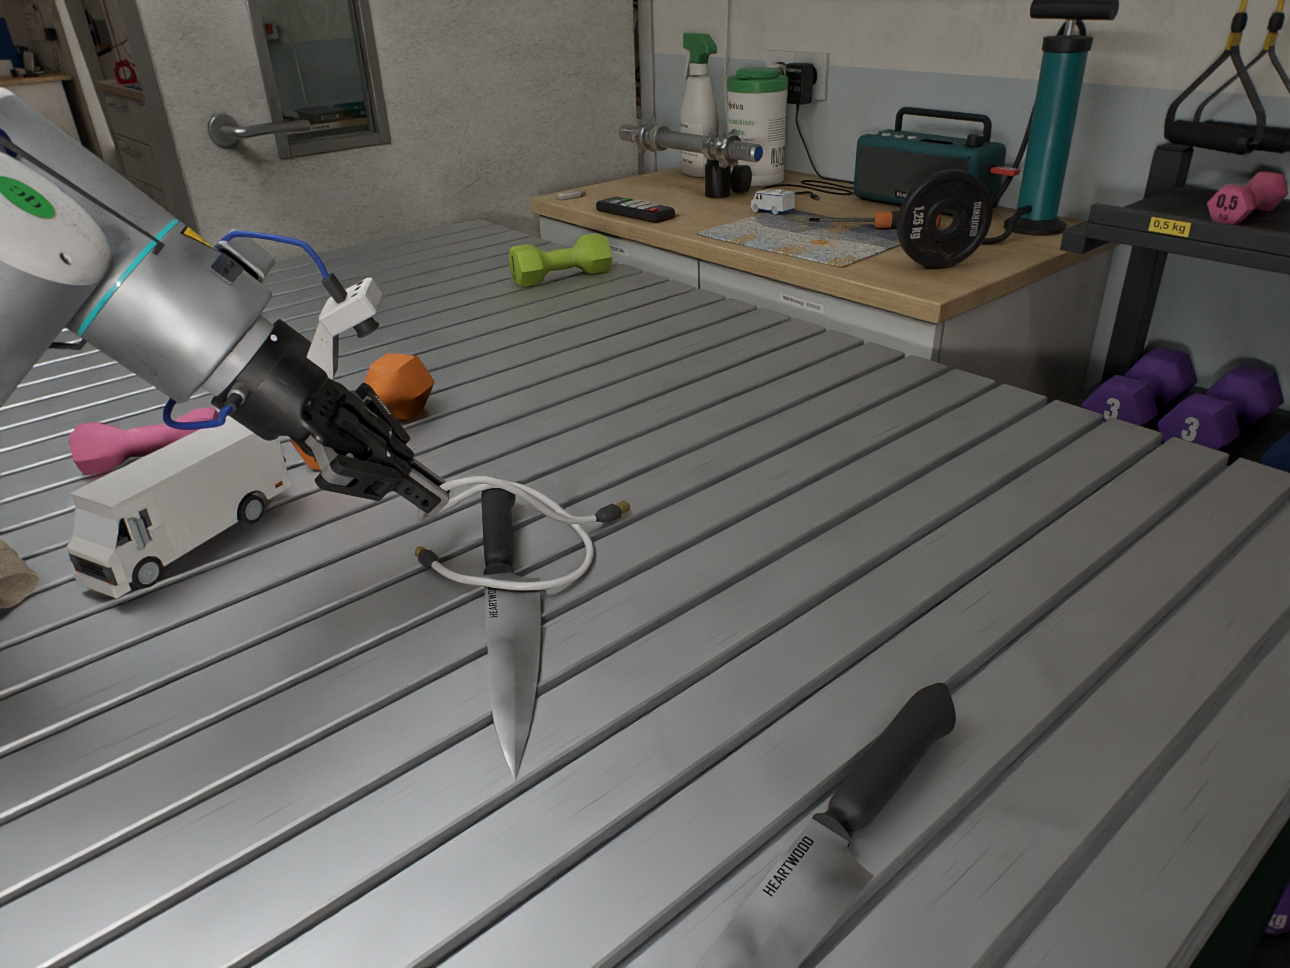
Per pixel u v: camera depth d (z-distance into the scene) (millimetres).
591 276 1398
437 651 644
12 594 715
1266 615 654
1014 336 1334
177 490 723
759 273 1359
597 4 1947
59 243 479
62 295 486
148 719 593
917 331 1201
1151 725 565
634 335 1174
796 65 1727
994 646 636
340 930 459
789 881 466
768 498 814
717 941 440
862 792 499
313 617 689
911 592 688
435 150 1823
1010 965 434
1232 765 536
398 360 960
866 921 456
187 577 739
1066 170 1476
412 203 1831
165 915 469
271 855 499
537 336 1183
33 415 1009
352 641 656
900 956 439
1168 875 474
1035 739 571
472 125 1857
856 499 807
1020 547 736
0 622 686
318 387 630
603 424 951
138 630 673
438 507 707
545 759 554
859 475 844
